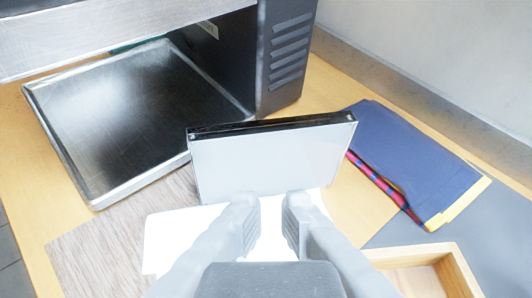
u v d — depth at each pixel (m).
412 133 0.455
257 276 0.064
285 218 0.195
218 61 0.464
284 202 0.194
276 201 0.374
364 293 0.109
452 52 0.435
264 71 0.400
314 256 0.156
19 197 0.373
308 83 0.559
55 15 0.213
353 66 0.562
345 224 0.378
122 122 0.437
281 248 0.350
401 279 0.323
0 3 0.186
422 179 0.399
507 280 0.342
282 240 0.357
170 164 0.389
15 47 0.209
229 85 0.475
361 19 0.520
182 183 0.400
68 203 0.372
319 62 0.606
